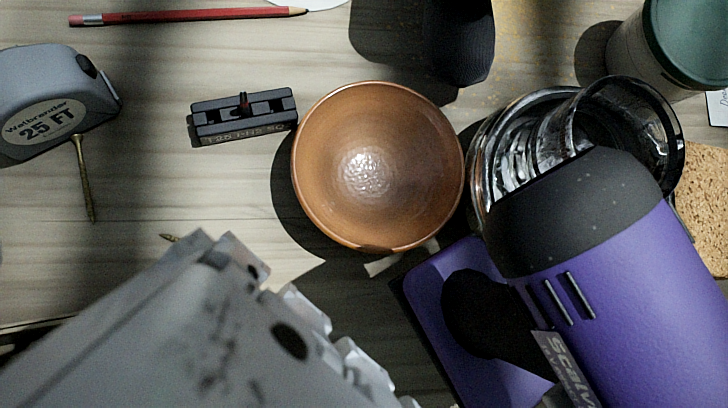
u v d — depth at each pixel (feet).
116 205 1.131
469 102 1.347
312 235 1.201
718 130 1.488
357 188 1.213
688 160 1.330
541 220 0.506
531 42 1.421
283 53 1.275
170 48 1.223
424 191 1.198
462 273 0.985
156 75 1.204
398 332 1.195
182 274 0.194
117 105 1.145
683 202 1.302
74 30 1.187
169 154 1.174
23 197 1.097
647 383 0.486
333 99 1.133
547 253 0.506
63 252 1.091
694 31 1.257
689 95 1.327
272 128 1.196
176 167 1.171
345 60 1.303
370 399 0.230
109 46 1.196
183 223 1.151
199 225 1.156
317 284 1.181
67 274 1.085
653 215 0.498
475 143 1.162
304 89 1.267
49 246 1.088
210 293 0.185
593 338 0.503
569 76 1.423
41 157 1.120
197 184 1.173
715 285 0.514
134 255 1.118
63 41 1.177
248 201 1.188
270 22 1.284
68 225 1.104
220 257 0.288
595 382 0.520
